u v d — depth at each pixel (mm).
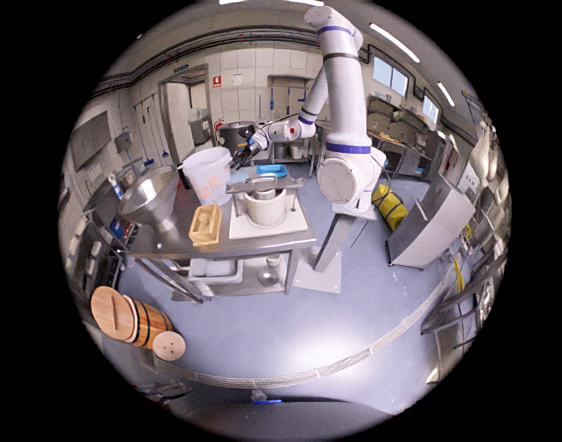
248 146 637
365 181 403
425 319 686
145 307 537
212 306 958
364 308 967
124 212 297
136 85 682
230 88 1599
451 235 667
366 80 1635
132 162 457
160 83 999
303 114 570
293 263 626
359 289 1107
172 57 690
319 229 1628
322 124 2257
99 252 509
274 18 625
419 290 967
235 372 565
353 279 1186
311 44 1105
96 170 583
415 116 1996
